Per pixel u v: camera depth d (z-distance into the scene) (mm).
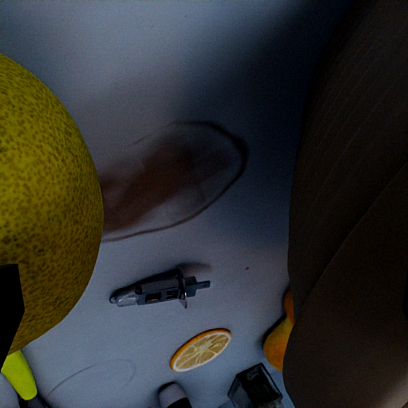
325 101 188
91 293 272
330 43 219
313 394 160
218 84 212
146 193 236
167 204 250
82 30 166
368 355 131
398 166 136
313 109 207
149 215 249
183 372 409
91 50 173
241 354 445
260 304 390
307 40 219
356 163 152
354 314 133
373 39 172
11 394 304
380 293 126
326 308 142
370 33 178
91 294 272
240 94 222
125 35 175
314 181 175
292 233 194
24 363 269
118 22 170
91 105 188
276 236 327
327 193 164
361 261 130
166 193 243
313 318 148
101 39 172
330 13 214
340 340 139
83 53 172
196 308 343
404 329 121
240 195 275
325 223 162
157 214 252
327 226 161
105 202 227
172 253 282
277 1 196
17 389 282
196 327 363
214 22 189
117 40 175
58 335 284
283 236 331
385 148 142
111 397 376
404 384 124
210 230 285
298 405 181
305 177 187
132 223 247
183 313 339
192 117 218
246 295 366
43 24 159
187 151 230
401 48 150
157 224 258
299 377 166
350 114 161
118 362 342
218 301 351
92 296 274
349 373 138
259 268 347
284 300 393
